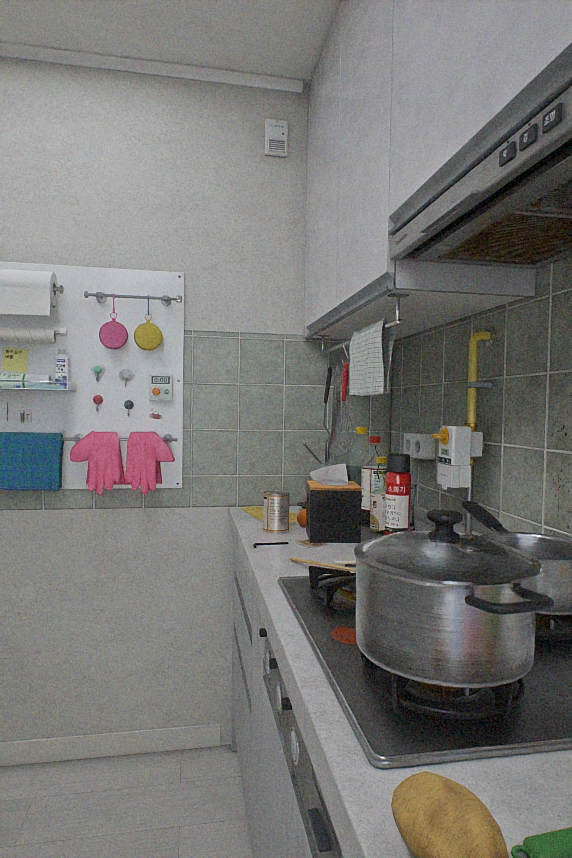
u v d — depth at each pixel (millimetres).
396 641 611
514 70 693
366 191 1275
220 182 1898
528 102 684
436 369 1676
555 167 697
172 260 1880
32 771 1817
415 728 592
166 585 1920
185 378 1904
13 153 1777
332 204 1580
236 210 1911
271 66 1836
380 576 626
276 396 1963
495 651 587
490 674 587
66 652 1869
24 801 1679
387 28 1147
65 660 1870
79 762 1867
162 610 1921
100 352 1841
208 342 1913
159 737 1929
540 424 1177
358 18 1349
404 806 429
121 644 1901
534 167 756
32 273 1687
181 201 1877
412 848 410
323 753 565
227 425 1936
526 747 562
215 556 1947
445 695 654
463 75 824
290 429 1978
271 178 1929
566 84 605
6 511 1817
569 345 1090
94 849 1502
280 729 972
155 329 1818
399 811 430
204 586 1944
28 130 1782
